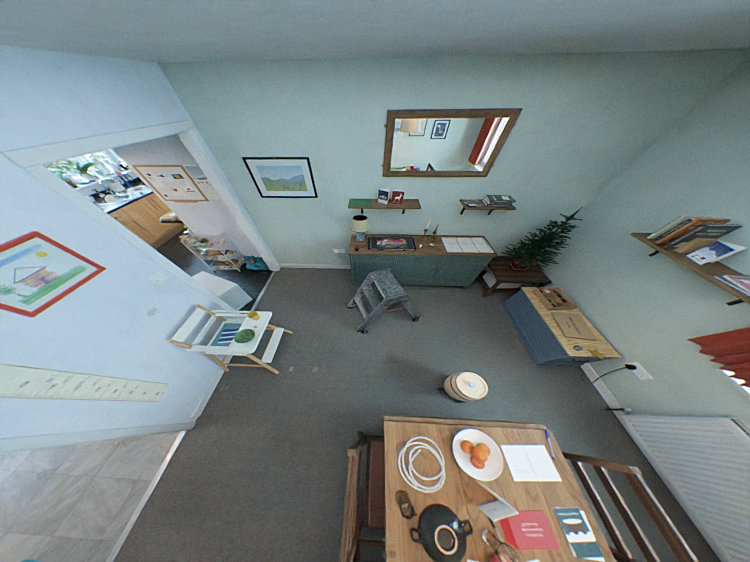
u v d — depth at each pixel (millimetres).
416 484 948
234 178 1938
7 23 524
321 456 1526
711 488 1164
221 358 1970
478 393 1484
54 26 555
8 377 794
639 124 1449
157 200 3496
